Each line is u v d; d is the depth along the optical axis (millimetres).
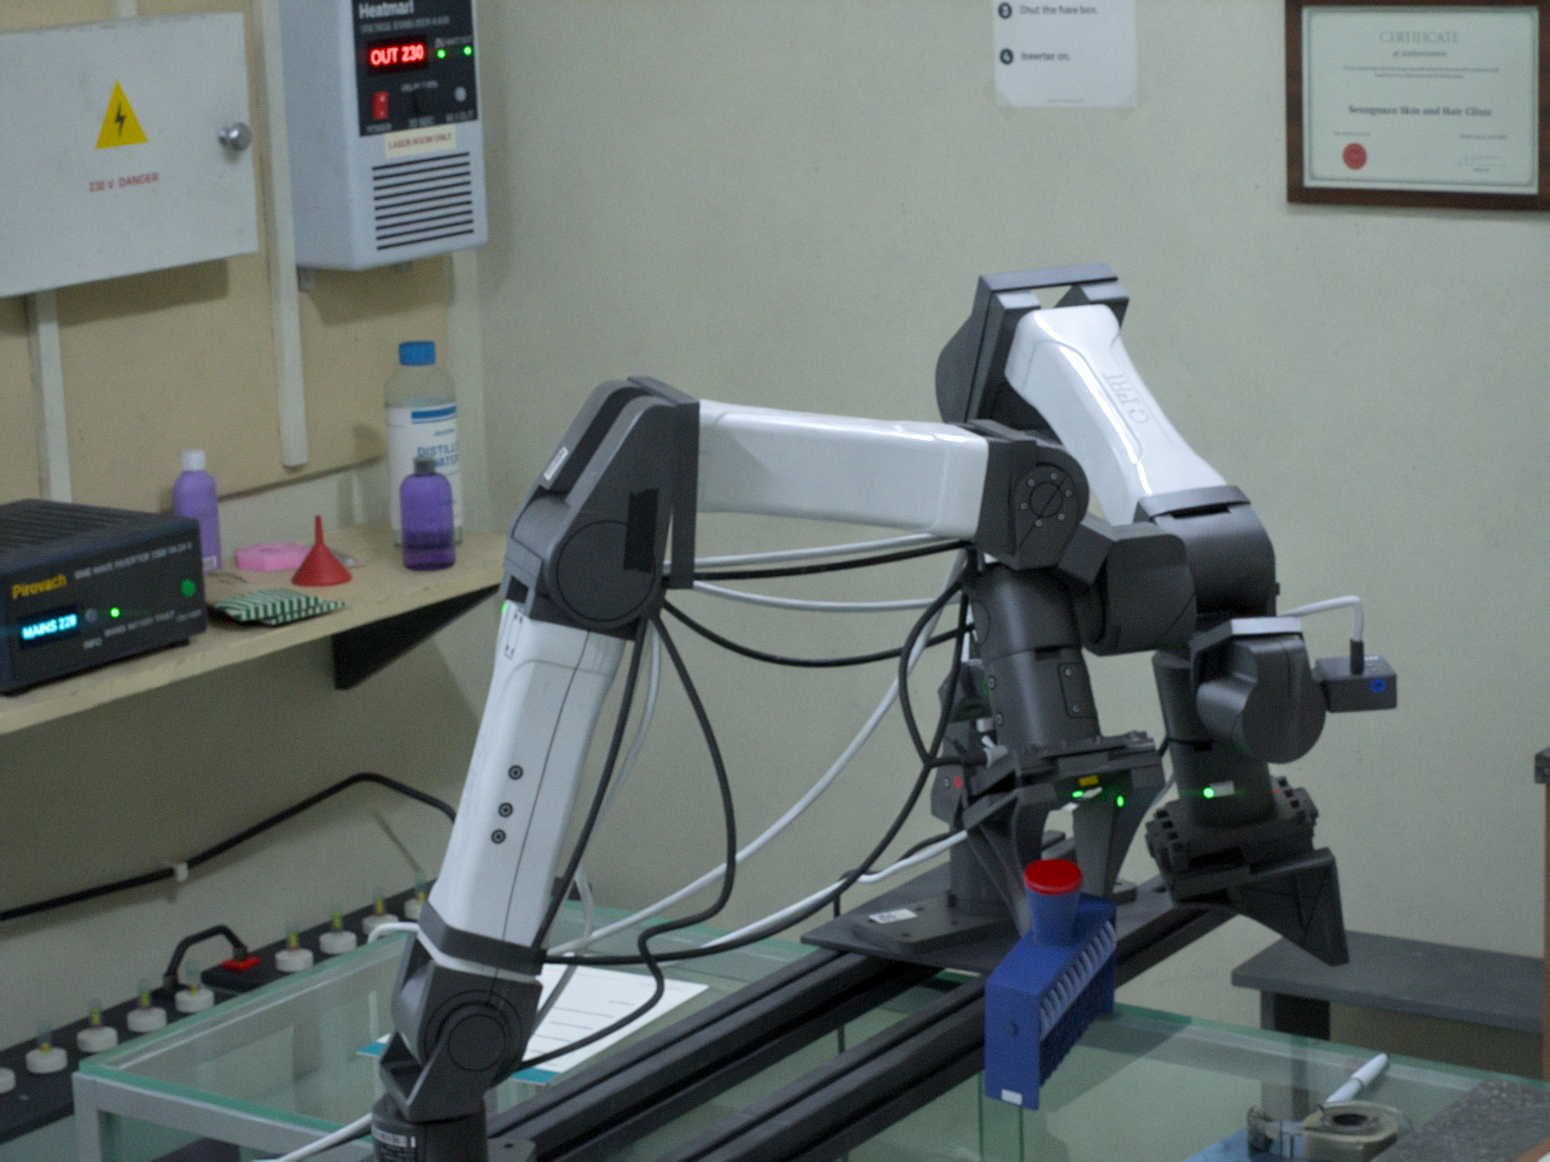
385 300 4638
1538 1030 3871
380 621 4566
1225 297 4160
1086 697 2035
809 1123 2185
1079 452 2280
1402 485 4077
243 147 4235
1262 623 2147
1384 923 4198
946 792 2479
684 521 1941
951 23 4302
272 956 4357
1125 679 4338
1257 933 4300
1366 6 3982
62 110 4044
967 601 2078
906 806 2066
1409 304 4029
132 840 4386
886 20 4354
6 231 3994
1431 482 4055
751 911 4740
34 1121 3859
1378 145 4006
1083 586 2034
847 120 4414
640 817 4819
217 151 4245
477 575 4330
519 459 4821
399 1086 1996
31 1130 3858
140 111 4140
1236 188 4125
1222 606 2191
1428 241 4001
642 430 1926
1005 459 2006
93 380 4241
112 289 4251
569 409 4754
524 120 4704
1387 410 4069
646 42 4567
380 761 4738
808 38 4424
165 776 4421
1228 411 4187
